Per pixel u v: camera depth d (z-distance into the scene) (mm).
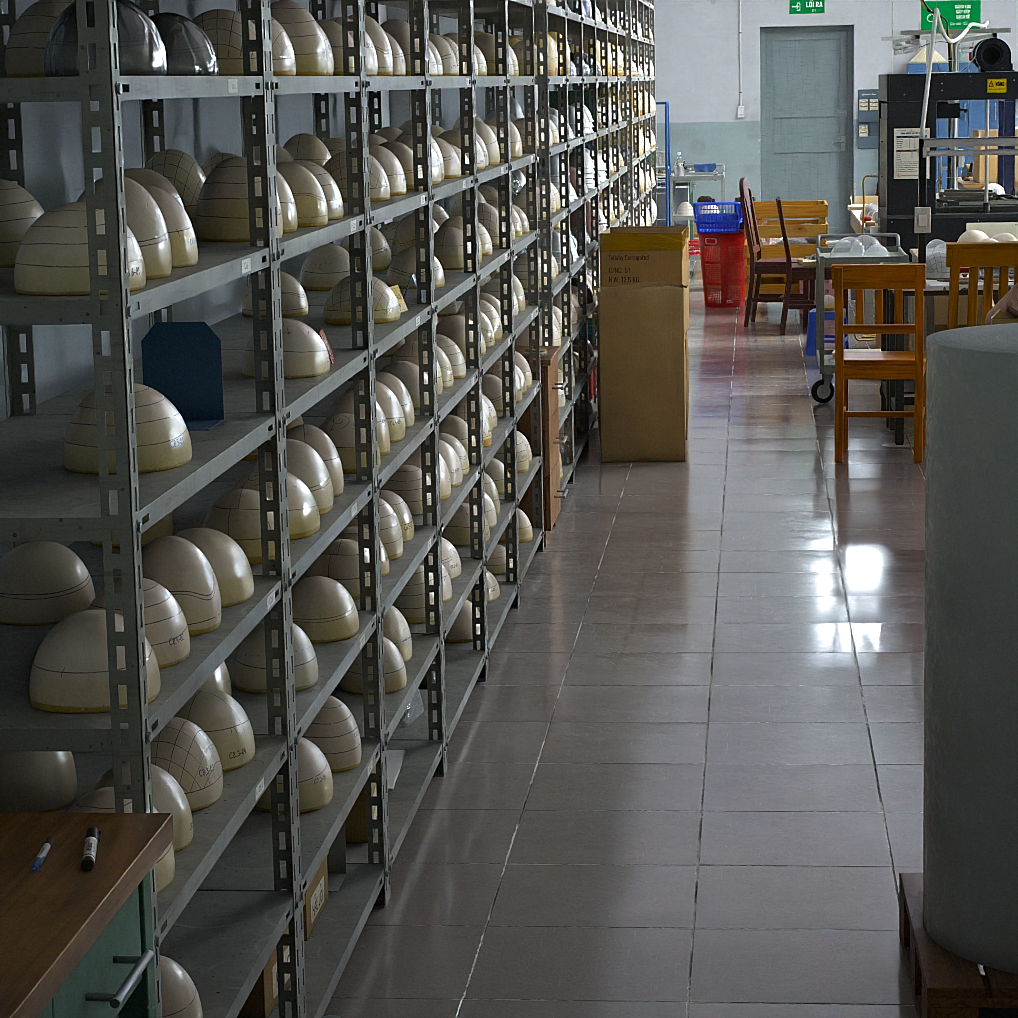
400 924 5286
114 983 3075
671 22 26277
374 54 5546
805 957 5037
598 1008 4785
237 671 4645
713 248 19166
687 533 9752
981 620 4489
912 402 12430
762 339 16884
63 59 3497
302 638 4658
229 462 3828
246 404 4344
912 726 6801
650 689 7273
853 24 26115
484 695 7243
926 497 4658
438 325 7410
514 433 8330
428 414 6311
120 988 2956
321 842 4640
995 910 4548
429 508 6329
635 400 11534
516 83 8492
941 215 15312
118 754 3274
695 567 9071
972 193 15626
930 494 4616
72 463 3606
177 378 4137
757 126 26372
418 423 6148
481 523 7372
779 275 18499
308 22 4716
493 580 8162
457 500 6750
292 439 4907
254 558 4372
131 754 3272
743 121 26377
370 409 5219
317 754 4879
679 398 11534
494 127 8335
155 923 3336
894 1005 4769
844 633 7949
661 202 22952
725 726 6841
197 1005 3687
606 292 11465
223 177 4321
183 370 4134
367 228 5188
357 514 5295
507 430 8115
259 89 4076
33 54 3926
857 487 10752
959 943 4629
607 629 8078
